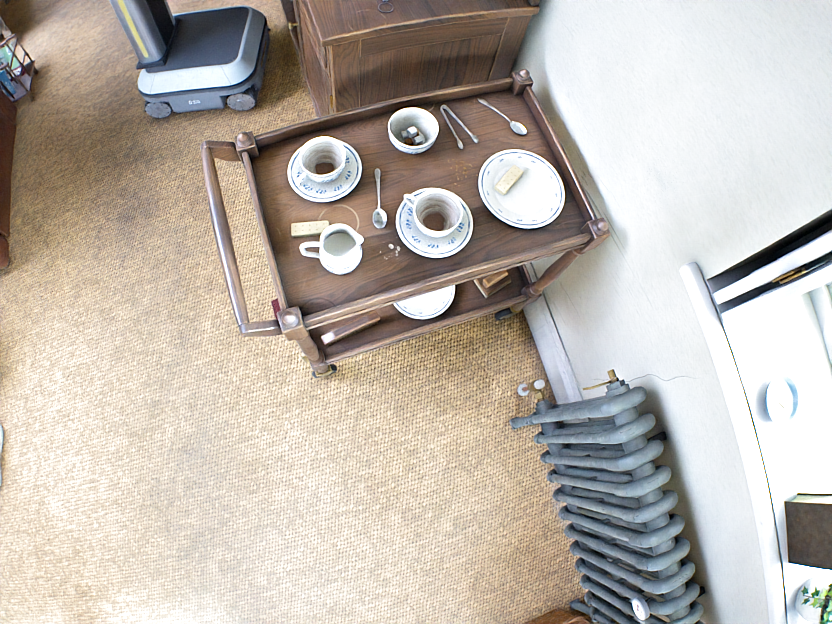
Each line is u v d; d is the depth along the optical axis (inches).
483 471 62.16
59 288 63.22
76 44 73.90
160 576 55.54
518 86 41.67
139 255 65.29
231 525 58.21
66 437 58.55
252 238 66.99
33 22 75.45
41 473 56.86
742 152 24.41
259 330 34.09
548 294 59.74
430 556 59.20
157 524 57.24
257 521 58.64
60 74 72.05
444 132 41.54
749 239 26.27
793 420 28.77
